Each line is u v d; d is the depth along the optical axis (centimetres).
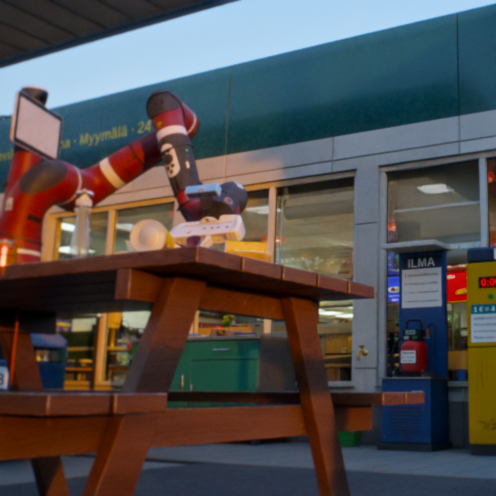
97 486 145.2
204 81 778.6
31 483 355.7
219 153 749.6
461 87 641.2
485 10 645.5
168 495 321.4
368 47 693.2
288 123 717.7
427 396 559.9
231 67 765.4
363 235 655.8
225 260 162.6
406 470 424.7
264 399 233.3
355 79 692.6
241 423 188.9
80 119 855.2
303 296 211.4
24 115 230.3
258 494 326.7
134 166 249.0
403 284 618.8
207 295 183.1
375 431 614.0
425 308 605.7
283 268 180.7
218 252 160.9
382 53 684.8
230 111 754.1
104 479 146.5
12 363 240.4
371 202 658.8
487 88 629.9
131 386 156.2
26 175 227.5
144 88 817.4
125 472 151.1
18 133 227.1
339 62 704.8
